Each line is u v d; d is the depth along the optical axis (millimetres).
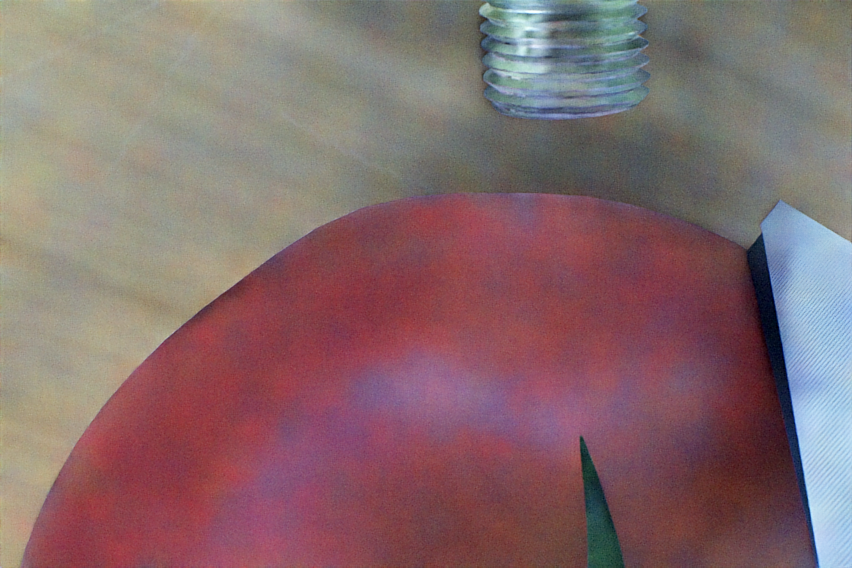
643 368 91
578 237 98
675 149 130
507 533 88
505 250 97
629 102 111
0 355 125
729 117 130
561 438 89
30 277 124
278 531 89
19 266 124
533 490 88
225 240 126
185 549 90
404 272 96
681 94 129
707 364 93
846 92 131
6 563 129
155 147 123
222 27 122
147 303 126
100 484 96
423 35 125
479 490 88
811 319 88
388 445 89
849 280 87
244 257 126
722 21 128
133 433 97
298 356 93
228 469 91
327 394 91
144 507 93
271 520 89
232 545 89
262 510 89
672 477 89
